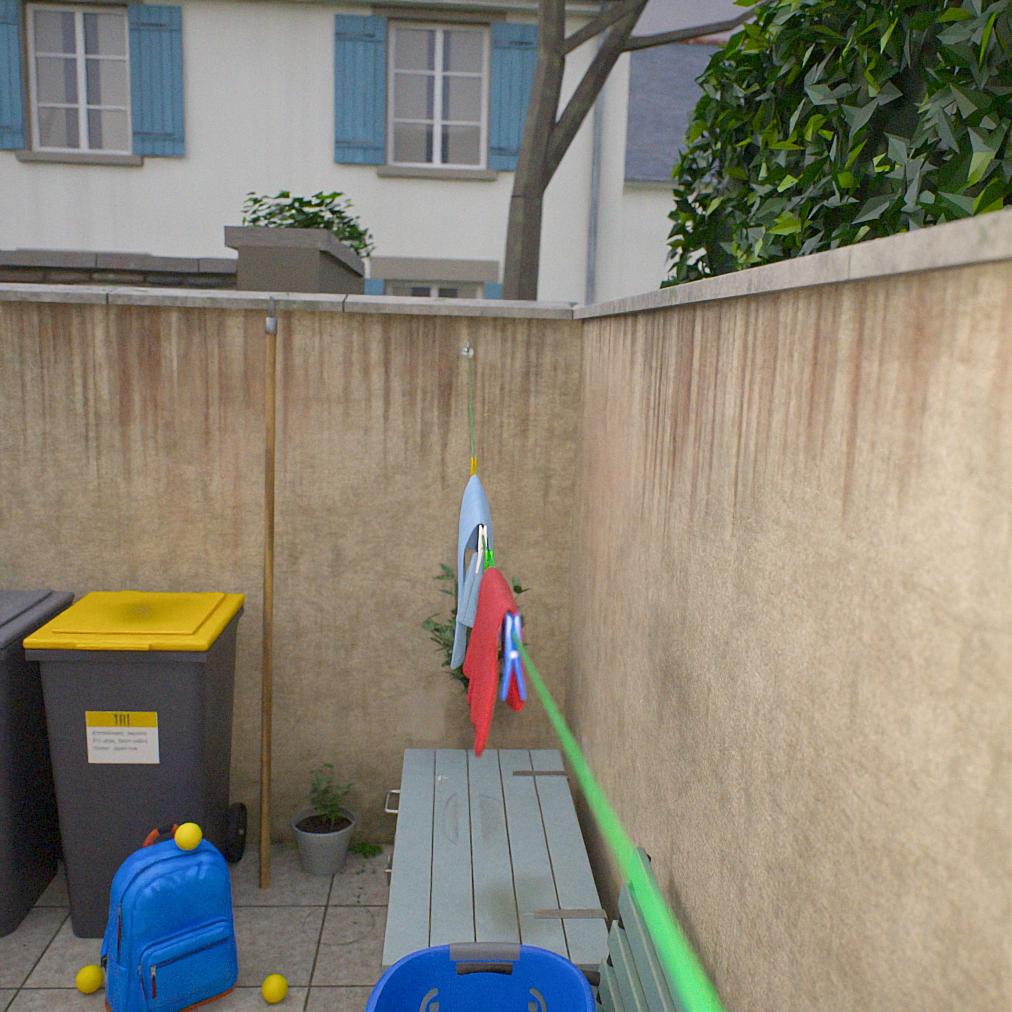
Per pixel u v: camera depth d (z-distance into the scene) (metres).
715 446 1.629
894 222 1.785
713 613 1.620
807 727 1.195
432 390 3.314
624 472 2.452
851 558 1.077
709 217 3.288
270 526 3.206
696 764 1.707
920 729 0.914
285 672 3.453
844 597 1.093
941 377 0.889
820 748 1.153
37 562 3.340
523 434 3.356
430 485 3.368
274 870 3.381
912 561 0.936
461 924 2.149
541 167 7.067
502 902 2.236
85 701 2.804
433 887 2.290
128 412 3.271
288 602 3.411
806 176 2.237
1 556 3.329
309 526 3.370
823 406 1.166
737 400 1.511
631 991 1.715
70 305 3.203
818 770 1.157
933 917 0.883
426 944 2.074
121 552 3.349
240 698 3.460
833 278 1.065
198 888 2.614
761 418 1.394
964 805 0.835
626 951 1.819
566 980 1.799
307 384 3.288
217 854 2.698
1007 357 0.785
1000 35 1.480
